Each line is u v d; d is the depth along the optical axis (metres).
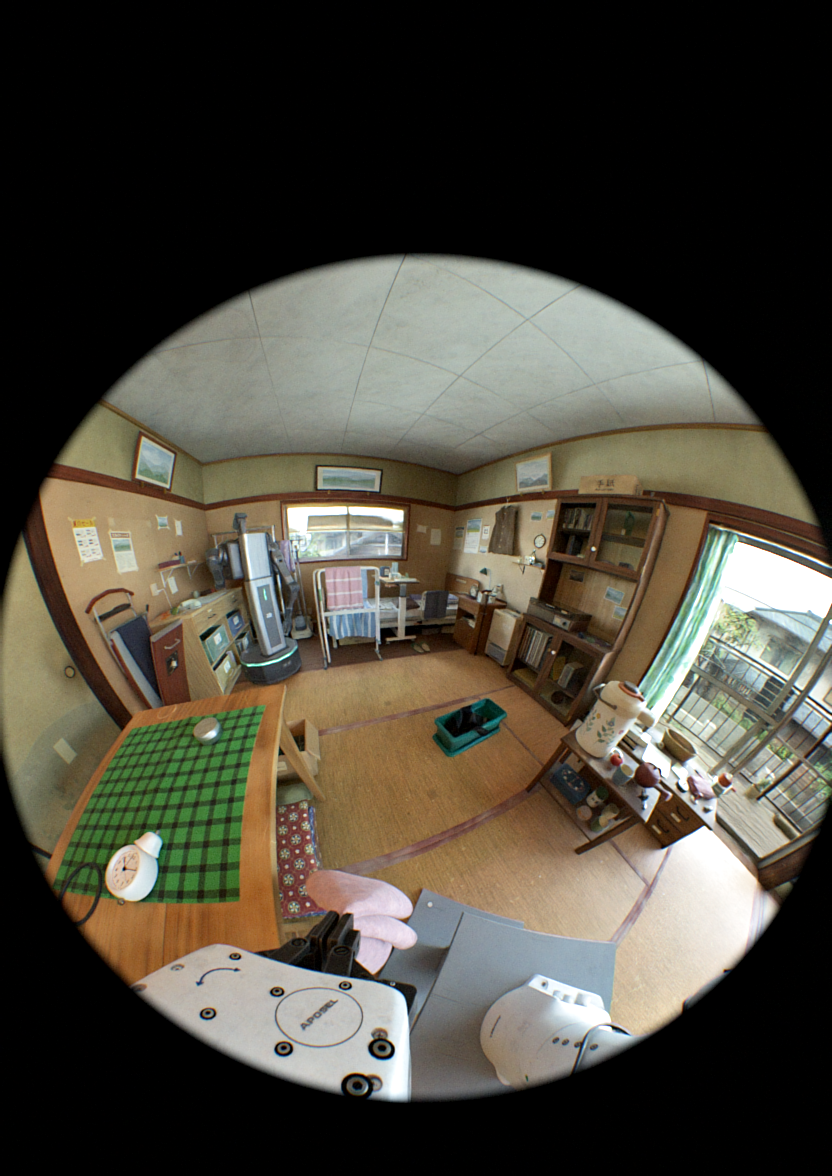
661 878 0.478
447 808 0.958
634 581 0.973
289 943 0.056
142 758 0.271
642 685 1.145
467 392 0.768
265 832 0.253
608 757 0.698
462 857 0.751
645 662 1.095
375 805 0.944
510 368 0.489
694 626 0.742
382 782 1.059
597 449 0.869
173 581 1.156
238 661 1.761
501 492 1.898
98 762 0.403
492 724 1.291
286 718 1.368
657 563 0.863
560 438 1.040
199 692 1.251
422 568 3.116
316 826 0.785
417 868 0.705
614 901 0.476
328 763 1.118
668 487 0.598
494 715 1.463
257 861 0.211
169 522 0.950
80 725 0.339
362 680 1.852
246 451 1.234
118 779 0.205
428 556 3.039
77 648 0.341
